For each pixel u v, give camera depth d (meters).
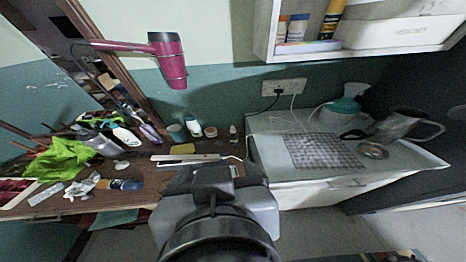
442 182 0.465
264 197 0.110
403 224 0.929
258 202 0.106
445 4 0.303
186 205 0.107
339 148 0.491
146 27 0.415
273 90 0.597
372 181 0.546
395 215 0.973
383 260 0.734
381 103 0.613
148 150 0.683
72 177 0.575
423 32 0.345
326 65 0.557
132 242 0.926
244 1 0.387
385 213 0.986
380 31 0.337
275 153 0.489
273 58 0.358
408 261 0.635
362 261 0.798
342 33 0.388
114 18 0.393
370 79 0.628
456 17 0.324
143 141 0.739
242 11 0.403
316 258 0.819
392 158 0.448
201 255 0.067
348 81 0.627
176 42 0.383
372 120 0.612
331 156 0.465
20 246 0.661
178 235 0.077
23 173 0.567
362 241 0.871
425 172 0.504
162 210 0.103
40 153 0.675
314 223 0.959
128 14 0.389
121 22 0.401
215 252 0.065
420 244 0.846
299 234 0.915
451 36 0.362
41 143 0.637
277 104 0.703
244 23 0.426
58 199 0.505
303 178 0.408
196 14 0.400
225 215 0.089
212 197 0.100
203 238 0.070
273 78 0.585
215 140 0.717
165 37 0.361
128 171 0.589
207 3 0.384
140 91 0.555
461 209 0.982
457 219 0.936
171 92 0.598
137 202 0.482
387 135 0.460
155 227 0.097
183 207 0.105
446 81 0.426
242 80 0.580
